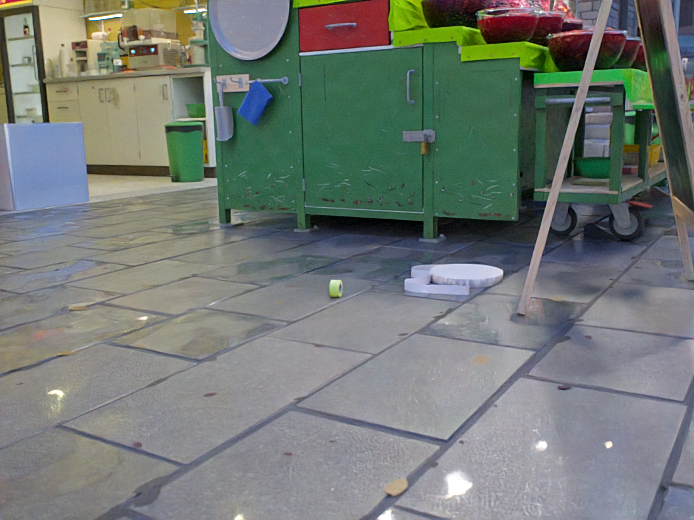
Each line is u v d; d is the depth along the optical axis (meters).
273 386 1.293
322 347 1.506
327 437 1.083
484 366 1.367
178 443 1.073
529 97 3.655
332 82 2.818
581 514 0.859
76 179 4.334
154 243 2.840
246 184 3.142
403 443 1.057
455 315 1.723
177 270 2.321
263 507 0.892
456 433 1.089
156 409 1.202
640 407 1.164
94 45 6.824
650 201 3.779
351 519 0.860
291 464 1.001
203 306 1.863
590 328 1.593
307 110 2.903
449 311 1.753
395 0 2.629
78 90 6.552
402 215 2.762
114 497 0.922
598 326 1.609
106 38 6.989
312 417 1.156
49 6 6.800
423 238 2.734
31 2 6.669
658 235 2.754
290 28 2.879
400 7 2.660
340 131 2.839
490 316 1.708
